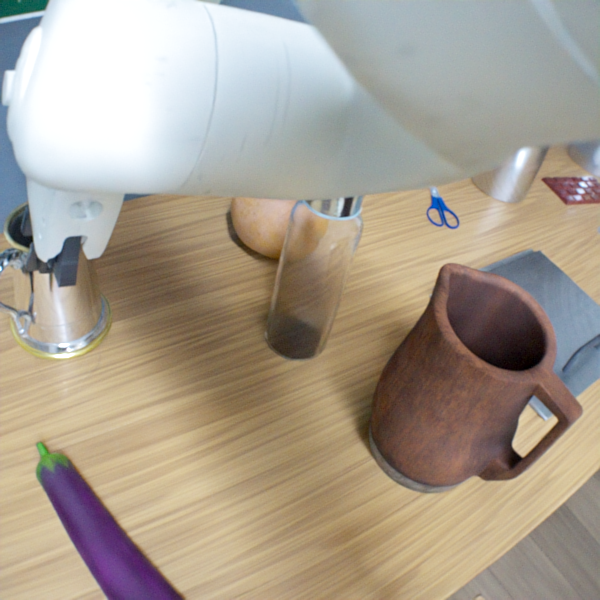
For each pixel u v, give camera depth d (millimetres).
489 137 82
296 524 459
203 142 186
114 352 551
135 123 169
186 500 456
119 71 160
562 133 75
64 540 405
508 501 505
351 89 206
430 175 184
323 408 552
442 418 425
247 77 184
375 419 487
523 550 1419
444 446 436
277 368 577
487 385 391
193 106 176
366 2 64
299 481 490
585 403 613
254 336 601
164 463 477
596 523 1506
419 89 74
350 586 424
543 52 56
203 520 446
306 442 521
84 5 159
